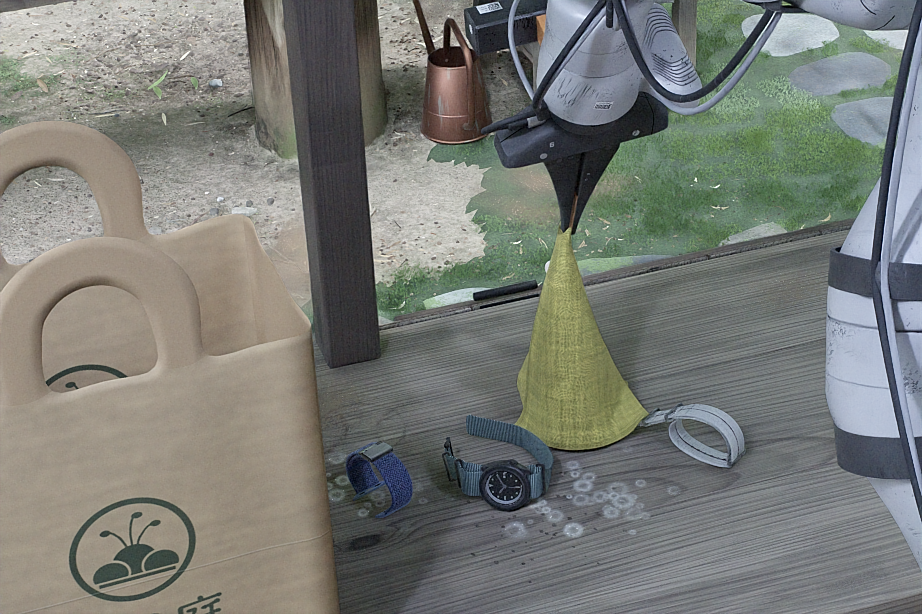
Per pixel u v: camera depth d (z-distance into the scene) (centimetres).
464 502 157.5
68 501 120.9
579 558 150.9
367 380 173.1
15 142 125.6
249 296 137.8
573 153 143.6
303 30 156.6
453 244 358.7
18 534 120.8
